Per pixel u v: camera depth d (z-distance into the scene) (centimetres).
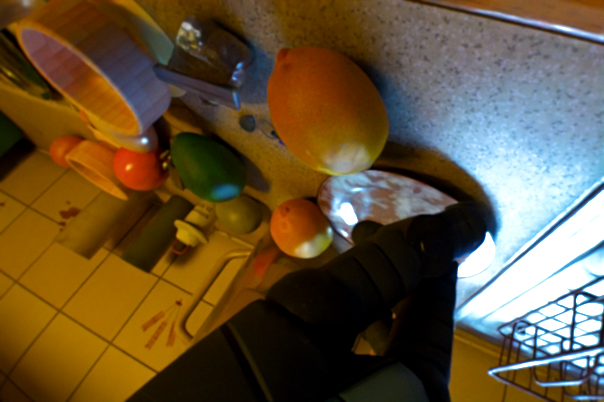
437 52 19.0
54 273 71.0
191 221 54.9
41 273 71.0
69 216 78.7
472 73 19.1
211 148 37.0
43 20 23.0
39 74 43.7
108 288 69.1
